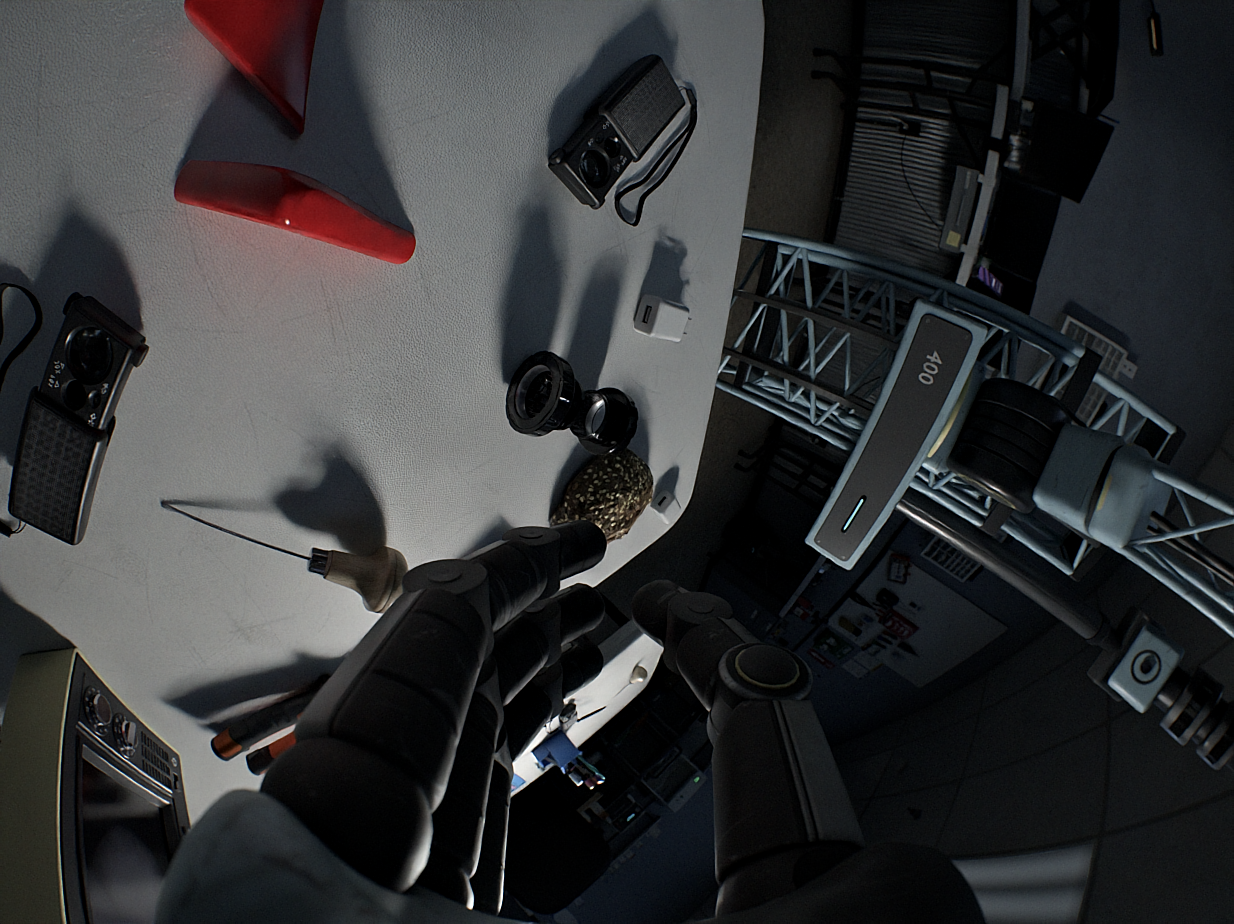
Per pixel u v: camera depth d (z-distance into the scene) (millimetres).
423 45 78
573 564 128
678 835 3255
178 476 88
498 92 111
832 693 3421
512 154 135
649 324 242
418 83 88
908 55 868
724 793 58
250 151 61
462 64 93
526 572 104
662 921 2317
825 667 3364
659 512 407
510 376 204
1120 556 943
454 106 104
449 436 193
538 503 277
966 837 871
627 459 294
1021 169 742
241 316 90
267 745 151
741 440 2350
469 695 59
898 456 341
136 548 75
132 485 70
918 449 322
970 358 254
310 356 120
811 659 3491
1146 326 598
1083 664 917
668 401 338
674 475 426
